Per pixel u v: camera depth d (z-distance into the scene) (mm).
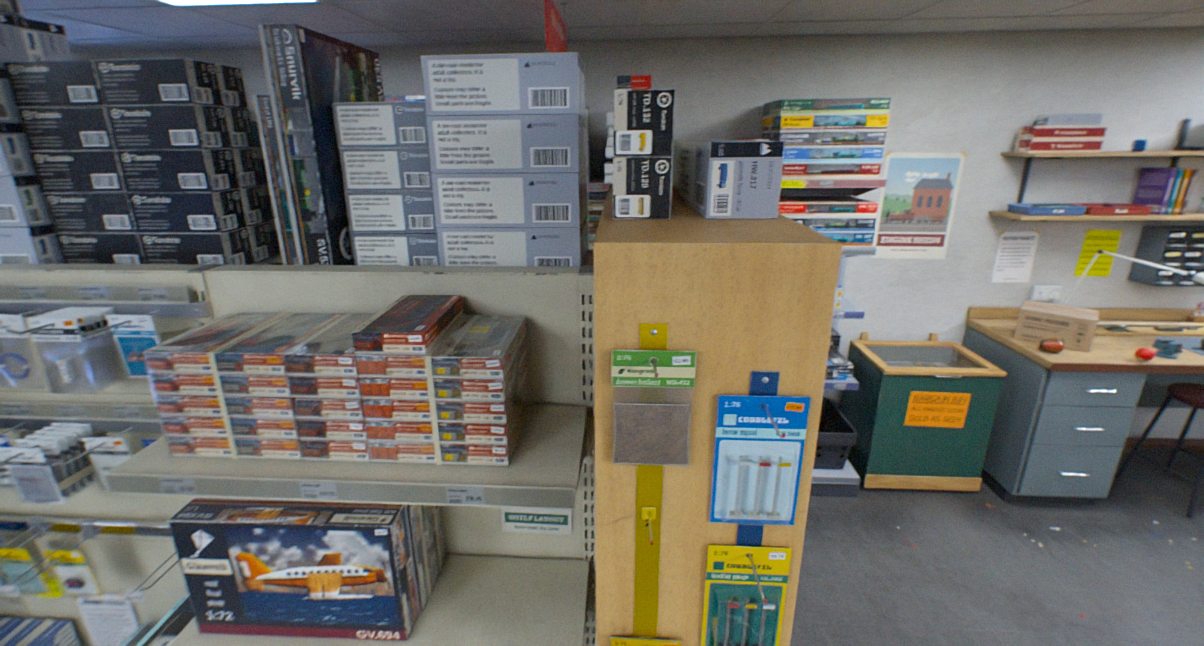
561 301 1050
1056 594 2287
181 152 1132
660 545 728
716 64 2861
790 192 3002
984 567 2434
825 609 2227
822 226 2681
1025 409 2709
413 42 2852
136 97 1106
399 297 1069
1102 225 2972
